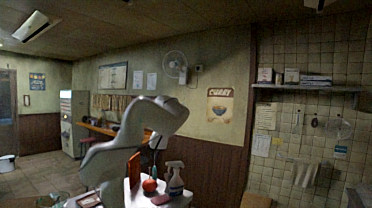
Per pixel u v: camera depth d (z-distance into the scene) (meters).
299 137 1.476
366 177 1.206
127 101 2.674
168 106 0.657
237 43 1.742
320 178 1.380
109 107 2.940
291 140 1.514
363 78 1.192
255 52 1.629
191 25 1.809
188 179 2.157
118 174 0.624
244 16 1.499
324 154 1.364
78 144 3.288
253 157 1.712
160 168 2.407
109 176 0.588
